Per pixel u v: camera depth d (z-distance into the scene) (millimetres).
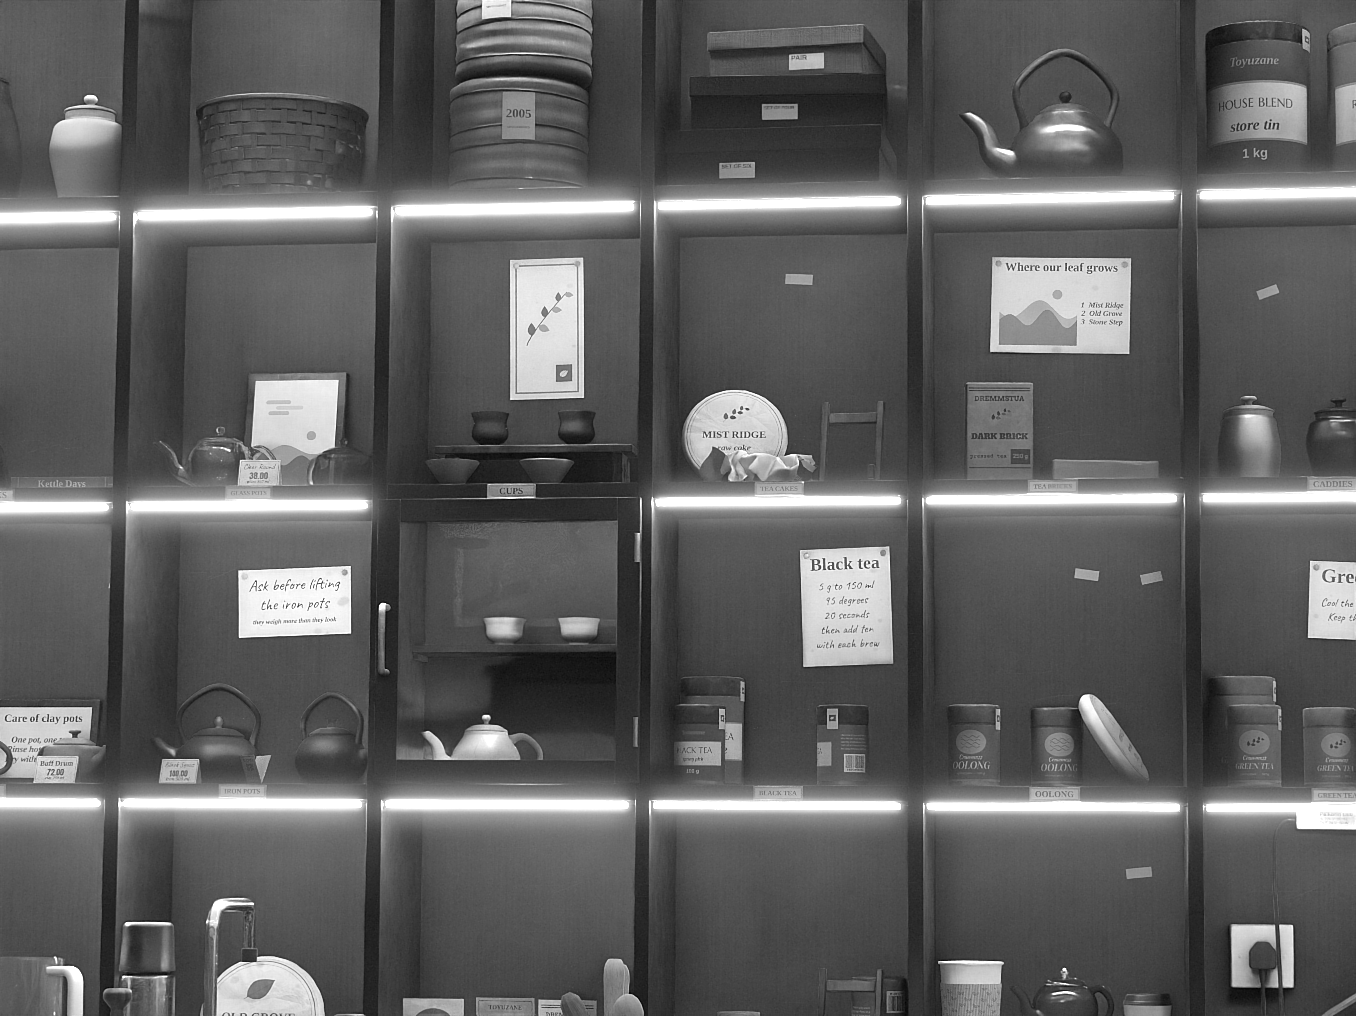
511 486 4591
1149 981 4673
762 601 4804
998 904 4712
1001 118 4836
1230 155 4573
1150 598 4732
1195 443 4475
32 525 4959
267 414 4907
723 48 4679
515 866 4808
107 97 5018
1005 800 4457
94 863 4890
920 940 4450
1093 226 4772
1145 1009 4429
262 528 4913
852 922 4736
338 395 4901
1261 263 4764
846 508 4682
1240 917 4667
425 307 4881
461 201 4647
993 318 4803
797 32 4656
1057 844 4711
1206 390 4754
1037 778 4583
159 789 4610
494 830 4818
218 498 4645
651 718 4543
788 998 4736
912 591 4503
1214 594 4721
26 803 4639
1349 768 4518
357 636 4876
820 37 4647
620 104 4913
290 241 4928
